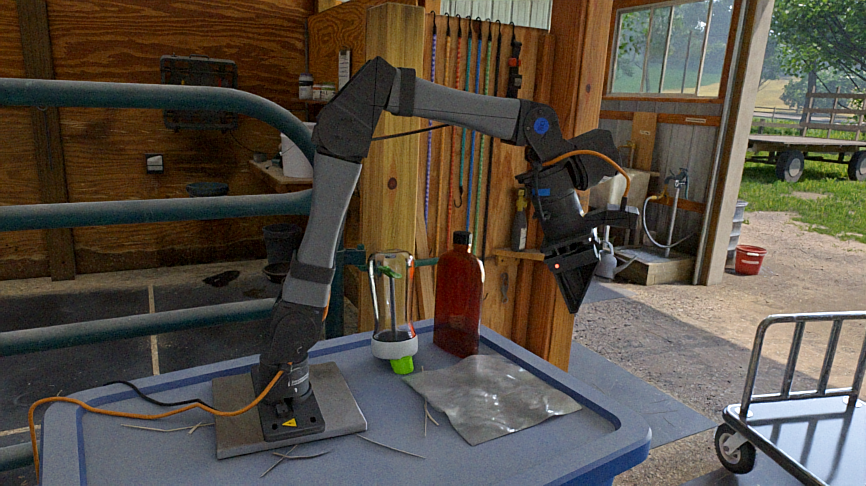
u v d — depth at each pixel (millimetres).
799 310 4219
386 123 1351
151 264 4356
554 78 1666
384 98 655
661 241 5294
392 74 651
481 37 1555
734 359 3304
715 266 4693
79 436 667
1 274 3914
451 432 727
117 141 4048
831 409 2212
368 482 624
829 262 5711
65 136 3893
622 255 4806
